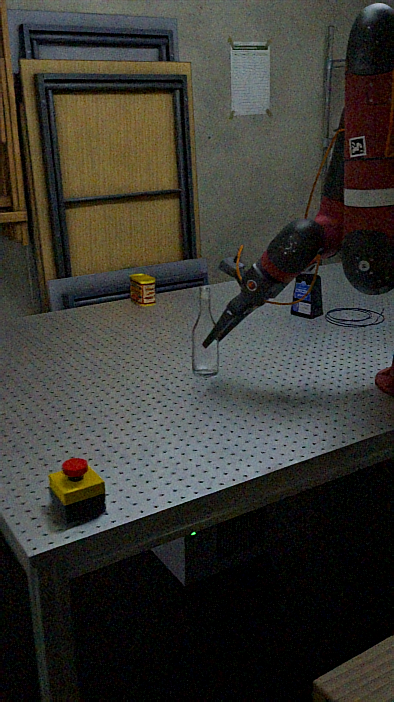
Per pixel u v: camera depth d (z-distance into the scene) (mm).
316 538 2113
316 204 3415
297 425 1385
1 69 2280
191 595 1876
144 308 2158
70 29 2422
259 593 1881
